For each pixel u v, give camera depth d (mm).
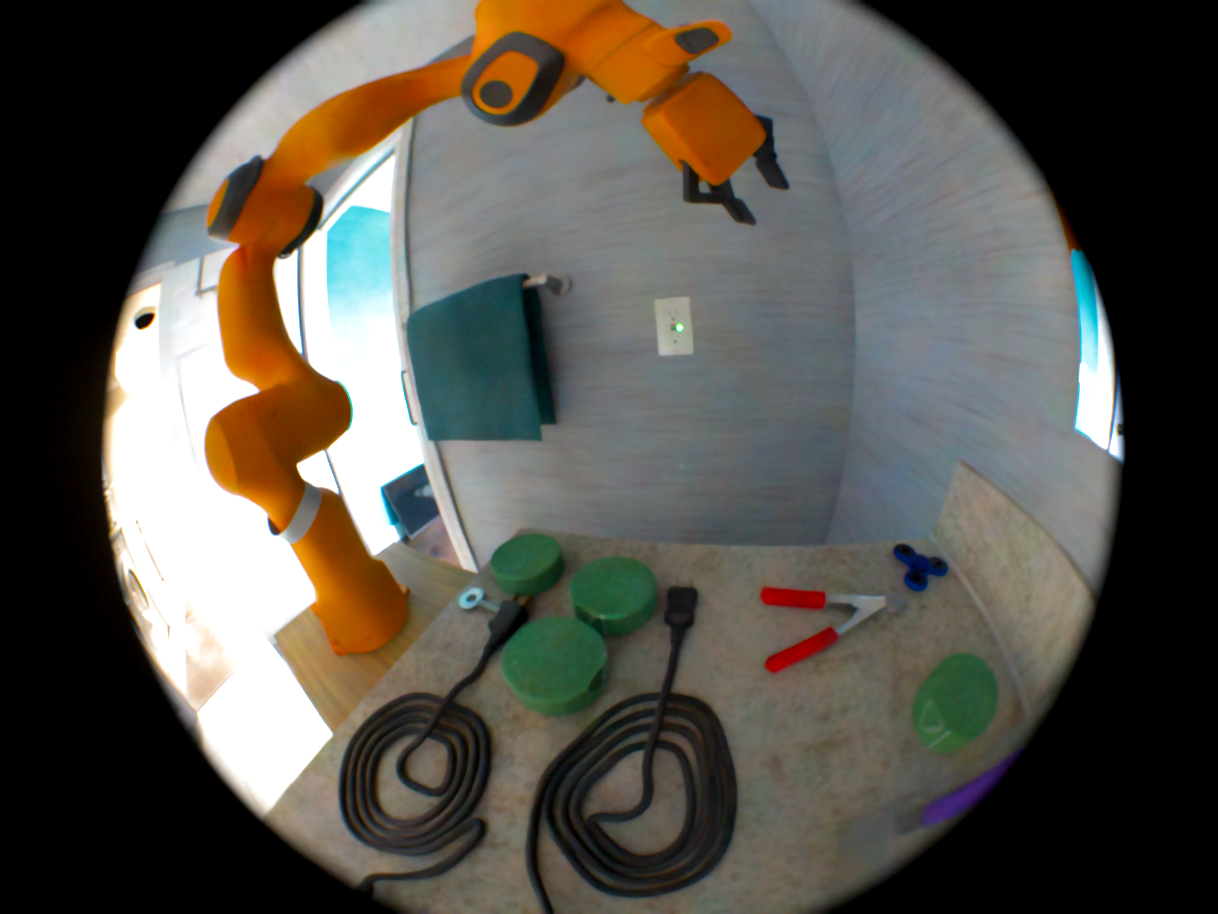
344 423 326
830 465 557
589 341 620
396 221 616
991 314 115
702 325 545
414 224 619
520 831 69
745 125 161
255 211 100
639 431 660
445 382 654
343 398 321
